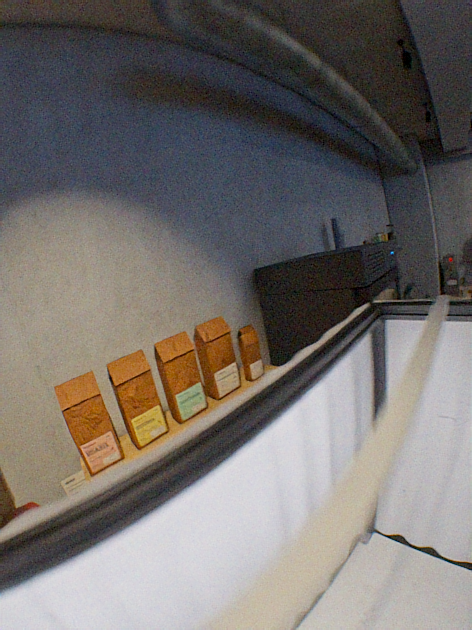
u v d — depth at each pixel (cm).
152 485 25.6
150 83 94.1
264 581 12.2
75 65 71.0
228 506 41.0
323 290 102.8
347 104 111.0
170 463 29.7
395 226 318.8
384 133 153.9
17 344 70.2
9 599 17.8
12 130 61.0
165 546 33.4
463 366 52.9
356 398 70.5
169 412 105.3
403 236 313.5
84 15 62.9
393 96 168.6
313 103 188.0
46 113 68.1
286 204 157.2
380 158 300.5
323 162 192.3
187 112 108.1
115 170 89.2
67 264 80.6
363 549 82.9
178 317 110.6
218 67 118.8
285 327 125.4
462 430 55.7
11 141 61.6
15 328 69.7
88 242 85.0
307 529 15.0
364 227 249.2
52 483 76.1
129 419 80.2
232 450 32.6
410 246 309.3
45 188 72.8
